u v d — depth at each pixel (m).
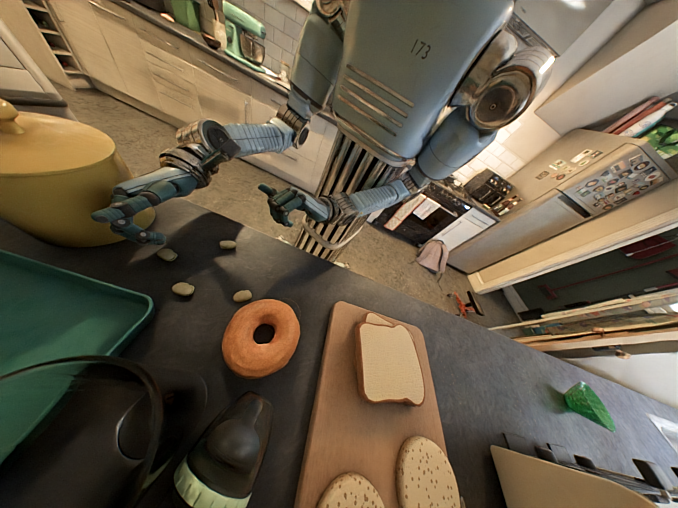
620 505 0.145
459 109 0.319
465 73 0.255
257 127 0.350
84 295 0.178
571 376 0.475
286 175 2.047
